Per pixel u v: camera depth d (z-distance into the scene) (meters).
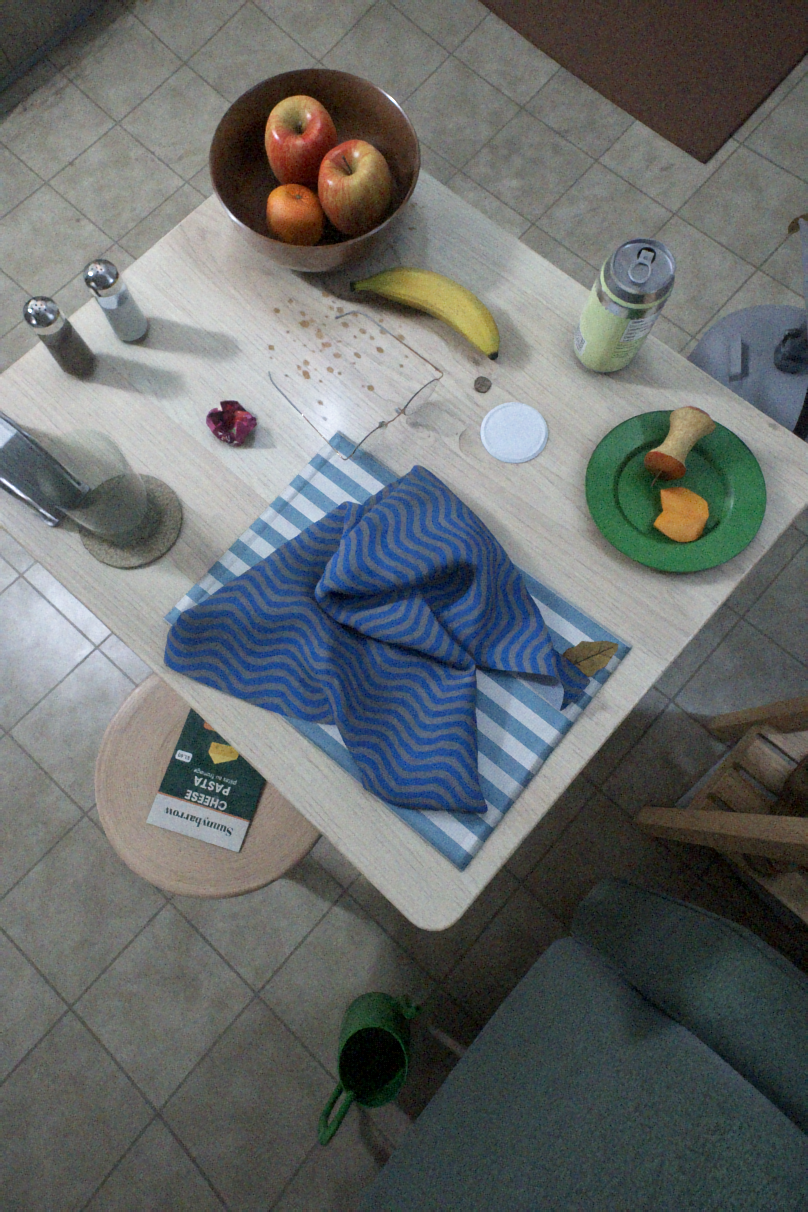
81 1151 1.216
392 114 0.737
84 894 1.310
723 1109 0.571
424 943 1.281
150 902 1.305
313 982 1.268
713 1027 0.713
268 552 0.687
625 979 0.869
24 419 0.729
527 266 0.767
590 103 1.745
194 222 0.786
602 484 0.690
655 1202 0.567
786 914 1.275
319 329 0.751
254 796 0.902
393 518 0.647
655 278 0.622
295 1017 1.255
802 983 0.730
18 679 1.412
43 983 1.275
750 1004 0.714
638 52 1.765
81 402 0.733
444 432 0.720
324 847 1.324
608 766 1.354
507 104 1.750
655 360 0.737
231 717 0.649
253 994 1.265
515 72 1.771
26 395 0.735
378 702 0.641
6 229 1.677
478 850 0.618
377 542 0.637
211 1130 1.217
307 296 0.762
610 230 1.658
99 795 0.907
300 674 0.653
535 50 1.784
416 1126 1.040
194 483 0.709
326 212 0.732
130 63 1.786
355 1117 1.217
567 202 1.679
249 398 0.732
